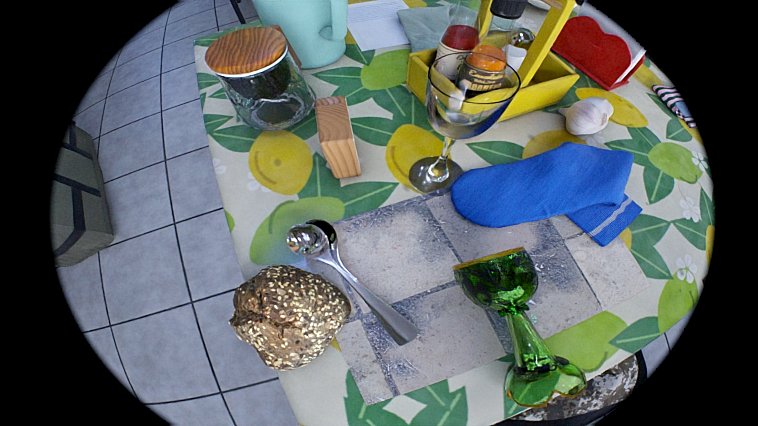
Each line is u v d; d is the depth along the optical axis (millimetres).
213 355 919
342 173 321
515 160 343
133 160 1233
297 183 335
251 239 310
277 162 346
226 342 936
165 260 1049
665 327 262
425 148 351
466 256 298
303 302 247
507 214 307
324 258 279
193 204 1139
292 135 361
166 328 951
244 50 259
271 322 240
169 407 837
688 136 361
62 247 849
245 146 357
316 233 299
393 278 291
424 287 287
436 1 480
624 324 267
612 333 264
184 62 1493
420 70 331
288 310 242
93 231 946
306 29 335
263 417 841
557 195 306
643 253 296
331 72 404
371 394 250
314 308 247
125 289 1005
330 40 343
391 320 264
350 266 296
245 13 1674
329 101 275
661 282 282
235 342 937
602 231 298
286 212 321
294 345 239
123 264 1043
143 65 1515
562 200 304
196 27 1643
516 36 308
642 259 293
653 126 366
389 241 306
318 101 275
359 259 299
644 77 408
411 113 372
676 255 293
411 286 288
